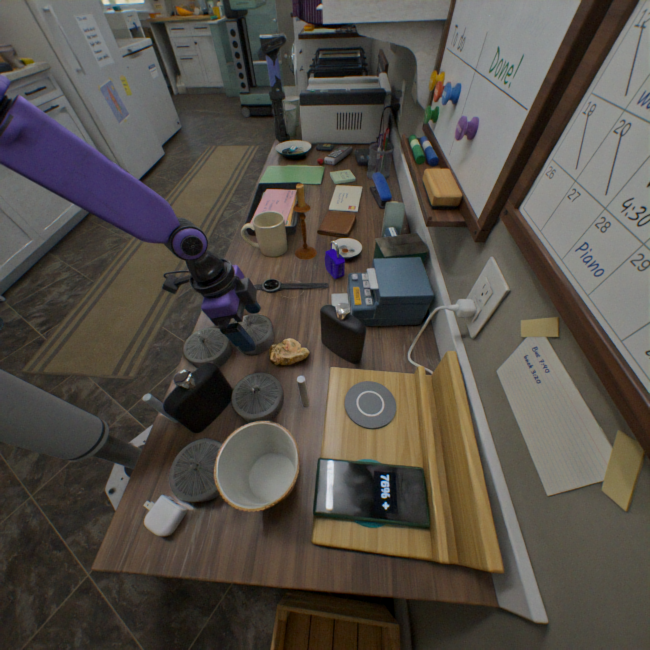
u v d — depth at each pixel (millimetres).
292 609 703
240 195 2523
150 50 2990
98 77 2213
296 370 543
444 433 422
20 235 1837
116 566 369
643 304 191
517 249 346
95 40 2175
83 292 1795
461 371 453
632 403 190
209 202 2454
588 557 238
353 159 1139
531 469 309
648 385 186
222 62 4253
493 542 292
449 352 437
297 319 623
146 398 407
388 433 447
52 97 2003
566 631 257
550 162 280
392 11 605
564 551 262
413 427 451
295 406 498
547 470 284
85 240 2157
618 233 210
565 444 263
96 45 2185
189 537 386
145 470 440
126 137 2518
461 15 510
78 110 2196
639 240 195
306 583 353
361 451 431
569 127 258
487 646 383
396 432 447
